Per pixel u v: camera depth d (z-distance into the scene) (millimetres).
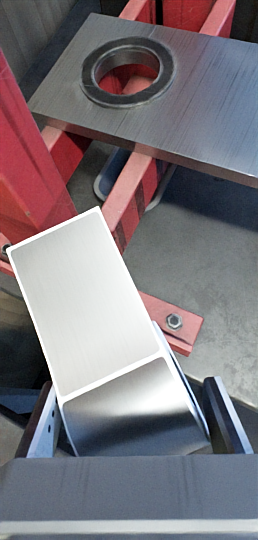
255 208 449
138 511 105
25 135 173
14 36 577
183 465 118
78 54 335
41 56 612
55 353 185
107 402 166
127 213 291
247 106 285
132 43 325
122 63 340
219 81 299
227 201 458
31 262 197
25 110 166
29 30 603
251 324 396
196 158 273
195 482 112
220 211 454
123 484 113
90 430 164
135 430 162
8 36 566
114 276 186
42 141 188
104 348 179
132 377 167
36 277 195
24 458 124
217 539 98
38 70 600
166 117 292
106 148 517
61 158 337
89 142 377
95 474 117
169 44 324
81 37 344
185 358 391
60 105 313
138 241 453
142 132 290
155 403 161
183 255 438
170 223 457
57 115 309
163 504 106
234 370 380
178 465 118
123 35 337
